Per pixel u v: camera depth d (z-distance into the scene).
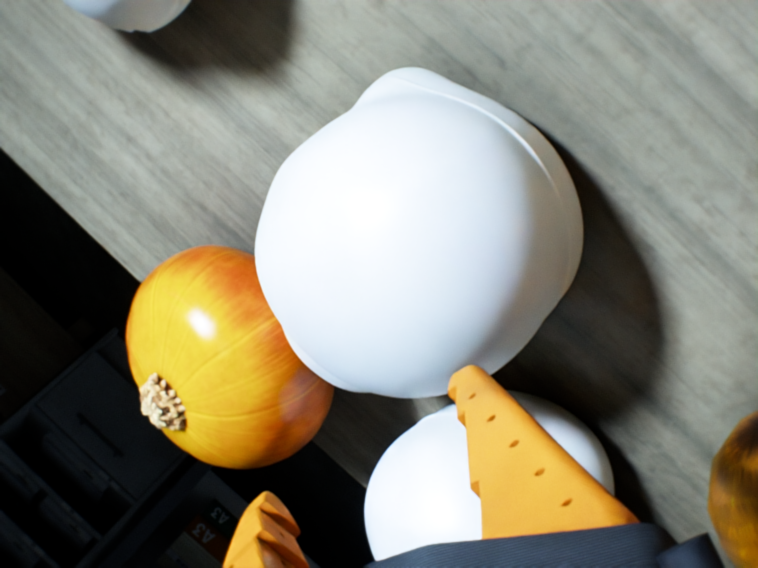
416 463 0.263
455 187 0.185
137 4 0.226
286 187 0.206
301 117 0.274
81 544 2.063
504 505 0.115
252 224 0.320
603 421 0.282
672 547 0.084
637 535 0.086
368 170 0.189
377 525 0.268
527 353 0.283
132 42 0.296
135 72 0.304
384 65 0.244
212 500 2.195
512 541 0.091
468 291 0.188
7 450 2.075
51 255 2.362
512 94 0.228
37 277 2.495
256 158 0.297
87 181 0.364
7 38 0.335
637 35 0.199
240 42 0.268
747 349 0.234
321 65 0.257
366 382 0.214
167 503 1.949
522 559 0.089
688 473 0.275
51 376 2.314
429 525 0.252
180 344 0.283
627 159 0.220
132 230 0.367
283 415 0.287
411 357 0.199
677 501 0.286
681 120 0.205
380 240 0.186
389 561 0.097
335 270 0.193
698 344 0.243
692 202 0.217
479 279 0.188
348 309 0.195
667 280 0.236
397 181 0.186
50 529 2.226
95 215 0.377
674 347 0.248
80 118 0.340
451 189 0.185
